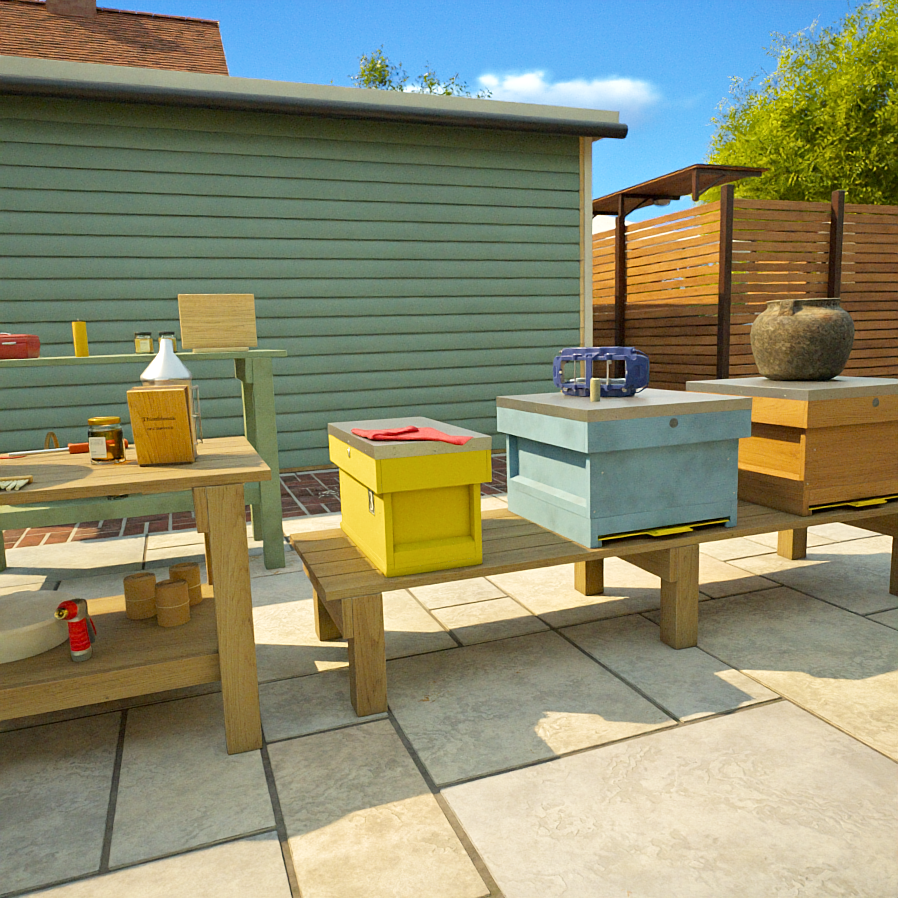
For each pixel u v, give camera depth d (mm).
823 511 2088
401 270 4778
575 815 1264
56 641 1551
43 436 4172
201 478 1392
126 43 14495
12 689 1367
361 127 4572
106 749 1518
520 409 2038
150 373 1542
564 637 2017
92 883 1137
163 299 4308
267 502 2654
